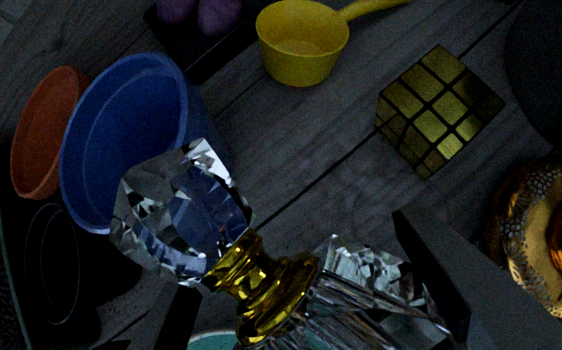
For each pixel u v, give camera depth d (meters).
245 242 0.062
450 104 0.129
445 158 0.125
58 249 0.219
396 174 0.187
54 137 0.282
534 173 0.119
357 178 0.195
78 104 0.170
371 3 0.188
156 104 0.206
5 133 0.280
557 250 0.096
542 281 0.101
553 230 0.102
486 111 0.121
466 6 0.190
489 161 0.164
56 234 0.215
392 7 0.214
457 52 0.187
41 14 0.212
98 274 0.176
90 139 0.186
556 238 0.098
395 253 0.176
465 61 0.183
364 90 0.207
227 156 0.208
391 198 0.184
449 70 0.132
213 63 0.246
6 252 0.189
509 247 0.117
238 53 0.256
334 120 0.211
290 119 0.223
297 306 0.053
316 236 0.197
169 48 0.278
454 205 0.168
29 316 0.175
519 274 0.110
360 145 0.208
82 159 0.183
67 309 0.187
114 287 0.198
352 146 0.202
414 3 0.207
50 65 0.265
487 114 0.121
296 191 0.209
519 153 0.157
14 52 0.220
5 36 0.220
